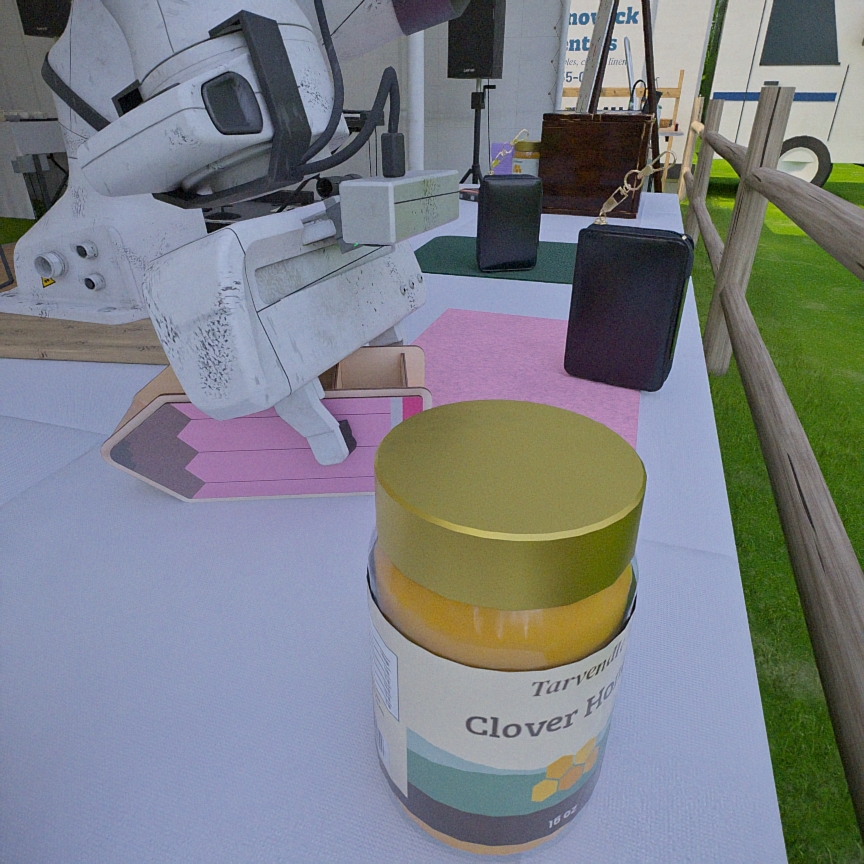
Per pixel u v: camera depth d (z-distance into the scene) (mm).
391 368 371
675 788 205
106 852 186
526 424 173
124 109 297
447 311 657
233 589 287
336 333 310
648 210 1317
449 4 332
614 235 439
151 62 269
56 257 589
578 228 1120
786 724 1069
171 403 312
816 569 904
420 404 325
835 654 781
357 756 214
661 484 369
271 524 331
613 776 209
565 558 133
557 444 163
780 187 1557
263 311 264
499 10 3758
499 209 773
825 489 1056
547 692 147
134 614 272
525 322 626
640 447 408
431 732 160
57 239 590
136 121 233
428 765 167
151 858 185
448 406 183
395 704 167
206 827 193
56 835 190
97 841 189
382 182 255
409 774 175
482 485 146
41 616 271
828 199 1253
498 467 153
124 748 216
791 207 1378
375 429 330
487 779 161
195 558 306
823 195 1305
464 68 3935
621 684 242
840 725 720
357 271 340
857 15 5911
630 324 456
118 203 573
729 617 274
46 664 248
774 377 1489
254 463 335
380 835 191
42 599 280
